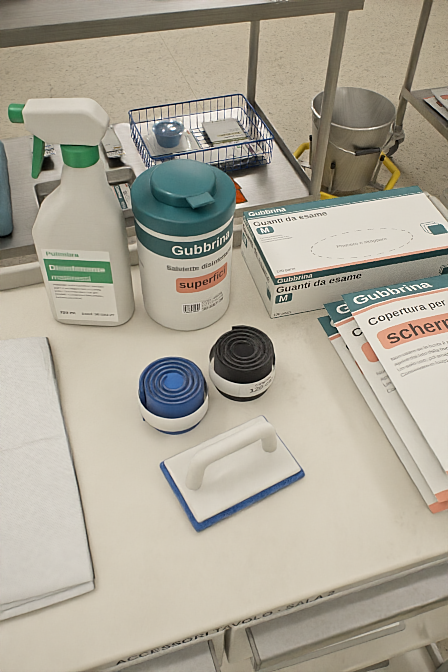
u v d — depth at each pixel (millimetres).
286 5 1442
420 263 762
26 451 618
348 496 607
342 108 2356
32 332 738
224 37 3393
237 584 548
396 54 3306
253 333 677
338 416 669
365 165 2252
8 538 560
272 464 611
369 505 601
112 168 2022
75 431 648
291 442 646
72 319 734
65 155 592
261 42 3363
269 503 600
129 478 614
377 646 897
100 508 592
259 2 1423
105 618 527
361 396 687
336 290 756
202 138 2155
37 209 1871
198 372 640
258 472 605
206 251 660
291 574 555
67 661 504
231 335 674
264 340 671
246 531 581
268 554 567
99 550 565
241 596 541
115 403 673
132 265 816
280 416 667
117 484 609
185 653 537
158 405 616
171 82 3042
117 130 2176
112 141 2086
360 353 685
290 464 611
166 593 542
